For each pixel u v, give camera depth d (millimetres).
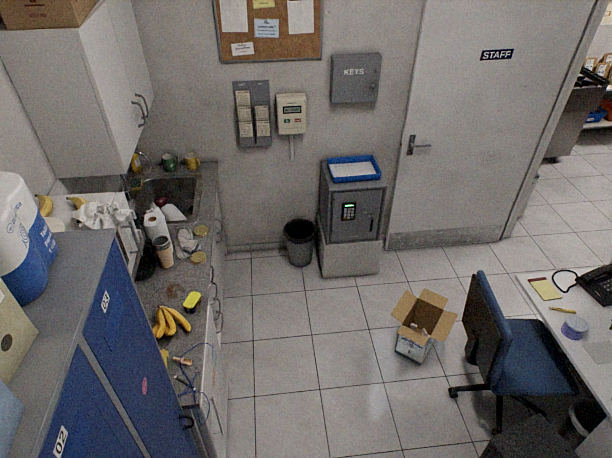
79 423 810
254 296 3251
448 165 3123
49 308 870
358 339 2955
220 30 2476
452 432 2477
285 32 2523
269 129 2879
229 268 3477
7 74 1632
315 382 2713
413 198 3288
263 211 3385
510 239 3733
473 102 2818
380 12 2528
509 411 2572
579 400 2340
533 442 1903
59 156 1874
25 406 715
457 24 2484
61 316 854
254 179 3181
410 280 3370
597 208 4059
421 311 2900
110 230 1053
